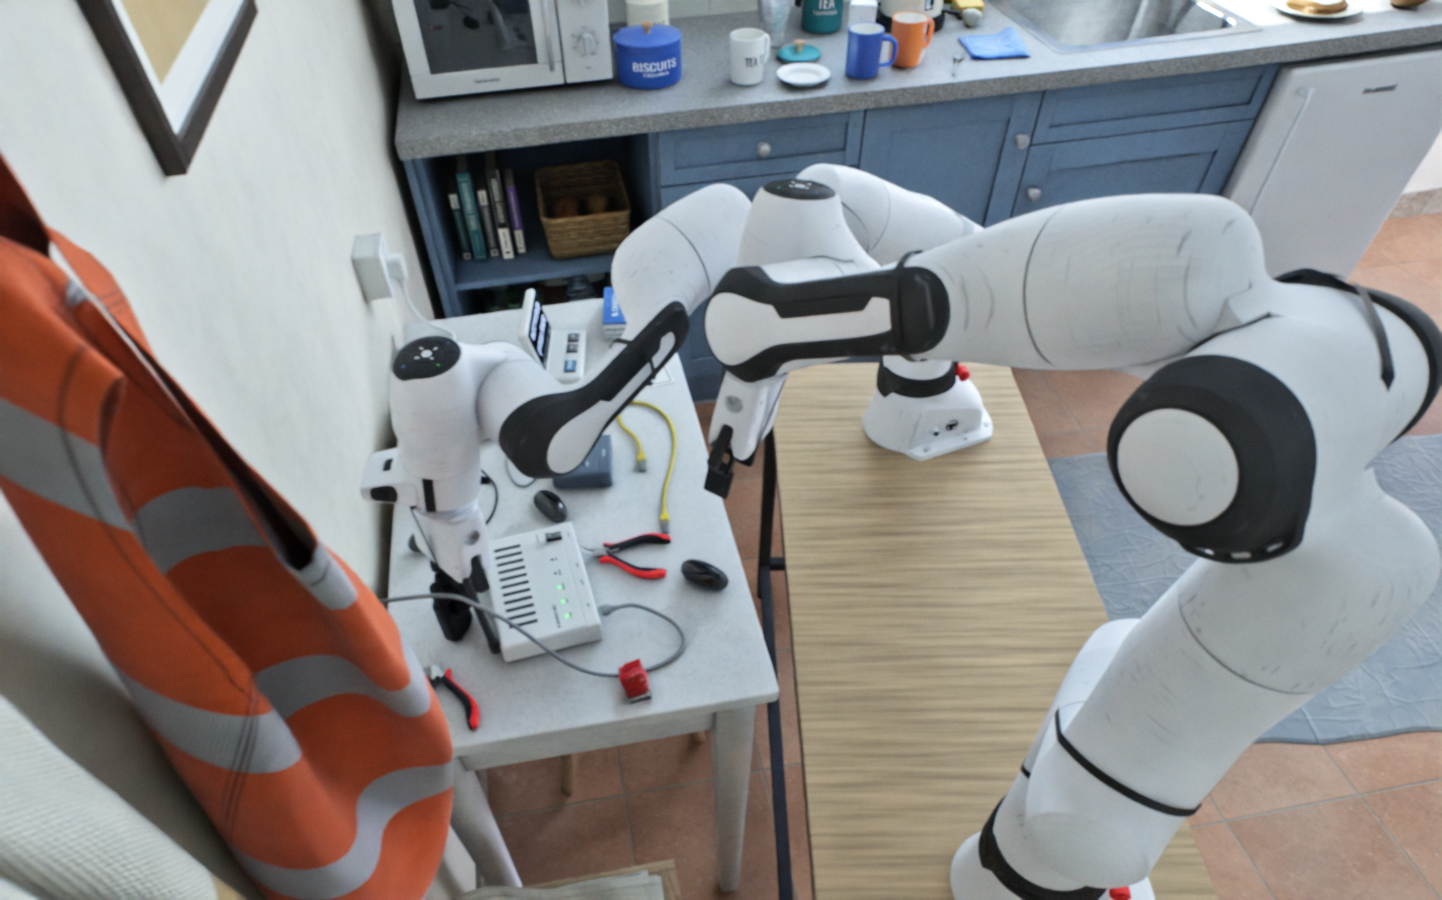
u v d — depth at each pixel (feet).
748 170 6.800
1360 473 1.574
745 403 3.008
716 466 3.126
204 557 1.677
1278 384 1.431
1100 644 2.469
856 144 6.795
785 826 5.318
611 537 4.144
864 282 2.051
